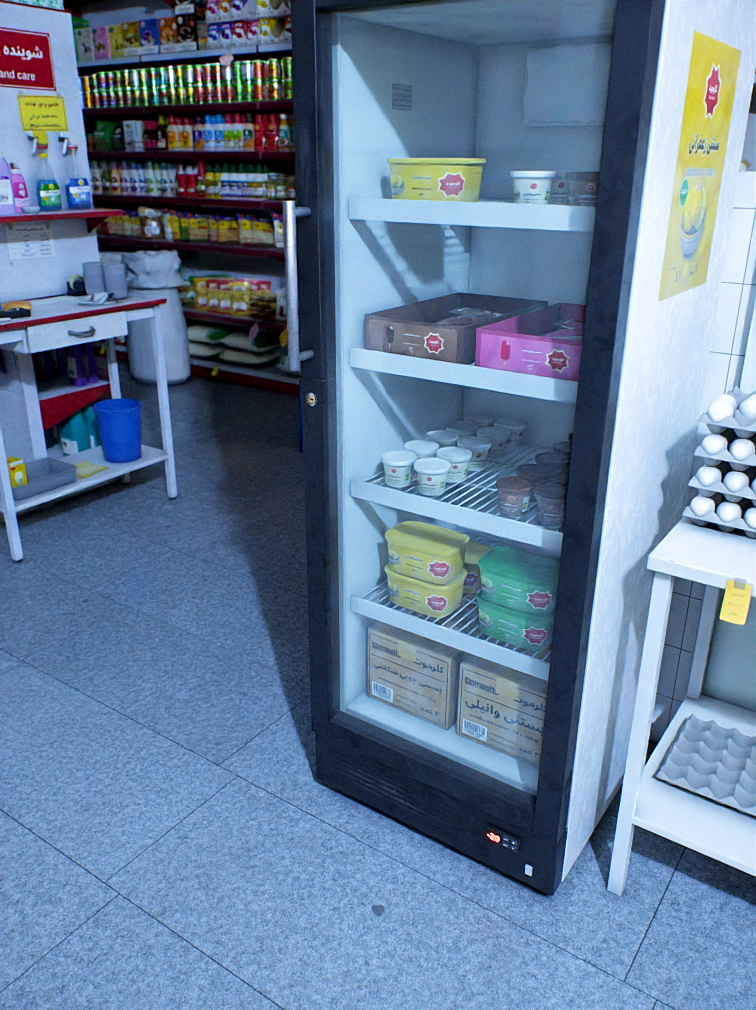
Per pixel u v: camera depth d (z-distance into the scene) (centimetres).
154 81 535.7
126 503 376.0
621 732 189.8
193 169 583.0
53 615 283.6
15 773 210.8
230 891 177.3
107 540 339.5
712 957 163.3
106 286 339.9
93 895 176.1
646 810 169.7
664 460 167.0
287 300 152.6
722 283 178.6
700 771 179.2
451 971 160.1
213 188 536.9
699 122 136.5
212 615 284.3
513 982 158.0
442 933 167.9
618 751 191.6
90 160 599.9
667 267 139.8
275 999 154.5
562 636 148.5
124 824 194.9
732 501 152.3
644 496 160.5
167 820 196.1
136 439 360.5
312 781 208.7
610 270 123.5
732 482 150.3
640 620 180.7
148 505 374.0
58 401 364.5
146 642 268.2
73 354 372.4
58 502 376.6
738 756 183.7
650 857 186.6
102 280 343.9
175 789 205.8
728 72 143.6
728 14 136.6
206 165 541.6
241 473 412.8
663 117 122.1
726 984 157.9
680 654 211.3
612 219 121.1
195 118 525.7
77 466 338.7
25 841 189.9
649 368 144.4
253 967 160.6
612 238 121.9
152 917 171.2
